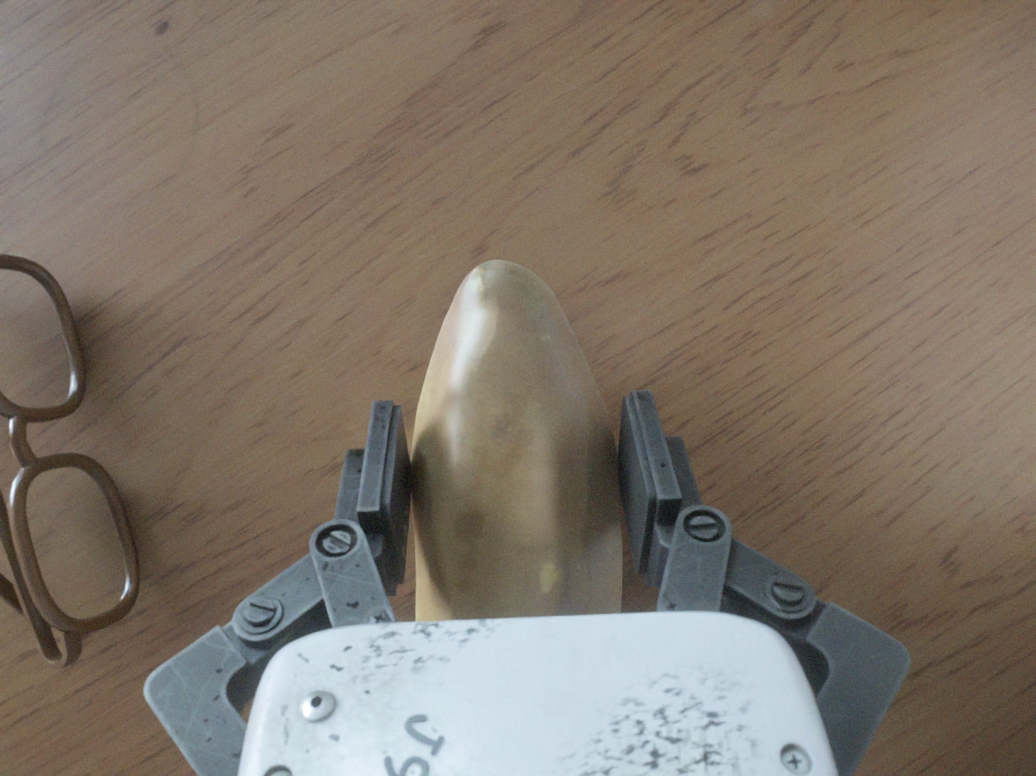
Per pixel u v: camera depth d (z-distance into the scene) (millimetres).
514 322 193
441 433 197
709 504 240
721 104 246
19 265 231
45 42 253
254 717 127
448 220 246
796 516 239
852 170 244
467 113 247
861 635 150
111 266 248
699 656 131
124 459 245
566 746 117
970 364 240
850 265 242
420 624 139
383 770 115
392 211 247
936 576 237
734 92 246
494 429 192
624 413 197
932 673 236
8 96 252
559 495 191
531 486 191
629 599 240
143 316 247
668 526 171
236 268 247
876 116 244
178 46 251
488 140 247
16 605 230
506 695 125
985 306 241
